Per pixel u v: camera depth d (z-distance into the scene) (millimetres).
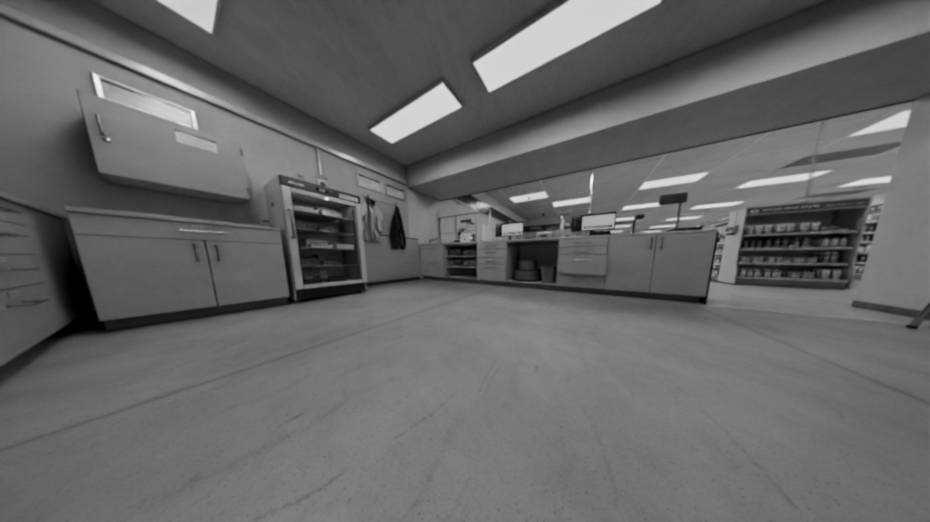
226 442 389
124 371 629
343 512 283
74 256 1069
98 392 532
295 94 1668
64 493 304
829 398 519
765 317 1241
